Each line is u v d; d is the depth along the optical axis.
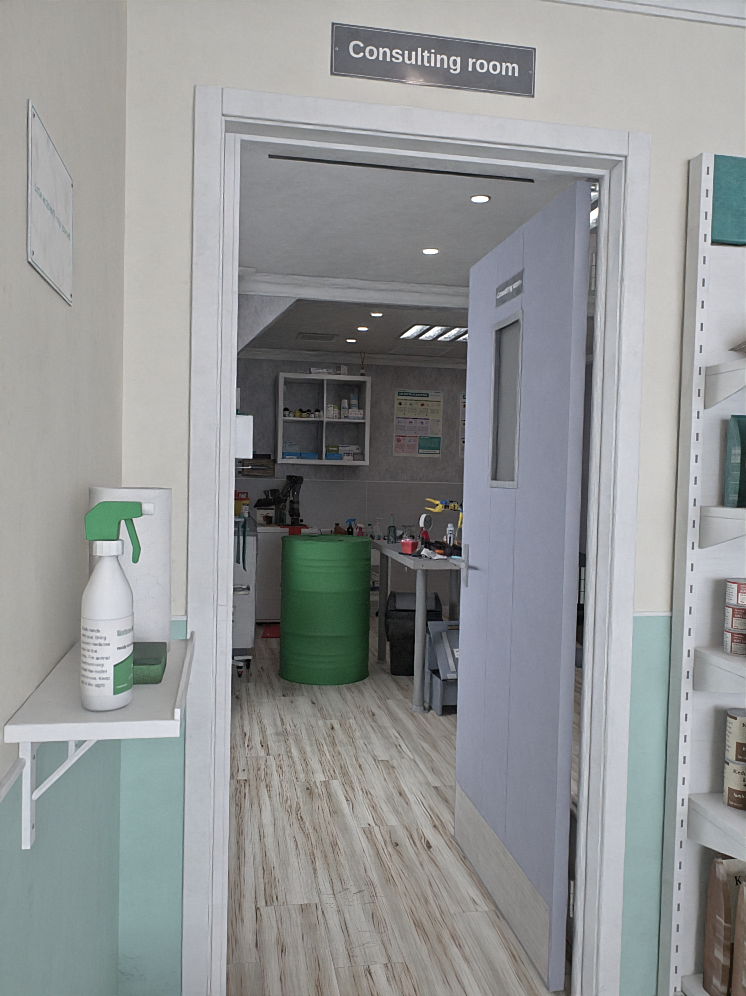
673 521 1.892
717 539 1.772
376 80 1.722
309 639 4.922
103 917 1.470
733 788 1.794
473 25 1.754
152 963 1.712
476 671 2.656
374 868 2.660
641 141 1.823
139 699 0.889
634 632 1.881
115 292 1.524
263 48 1.676
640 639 1.884
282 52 1.684
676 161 1.854
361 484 7.347
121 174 1.580
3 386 0.771
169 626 1.122
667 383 1.874
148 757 1.692
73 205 1.101
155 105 1.643
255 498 7.179
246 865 2.659
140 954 1.707
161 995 1.719
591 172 1.882
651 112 1.838
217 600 1.770
